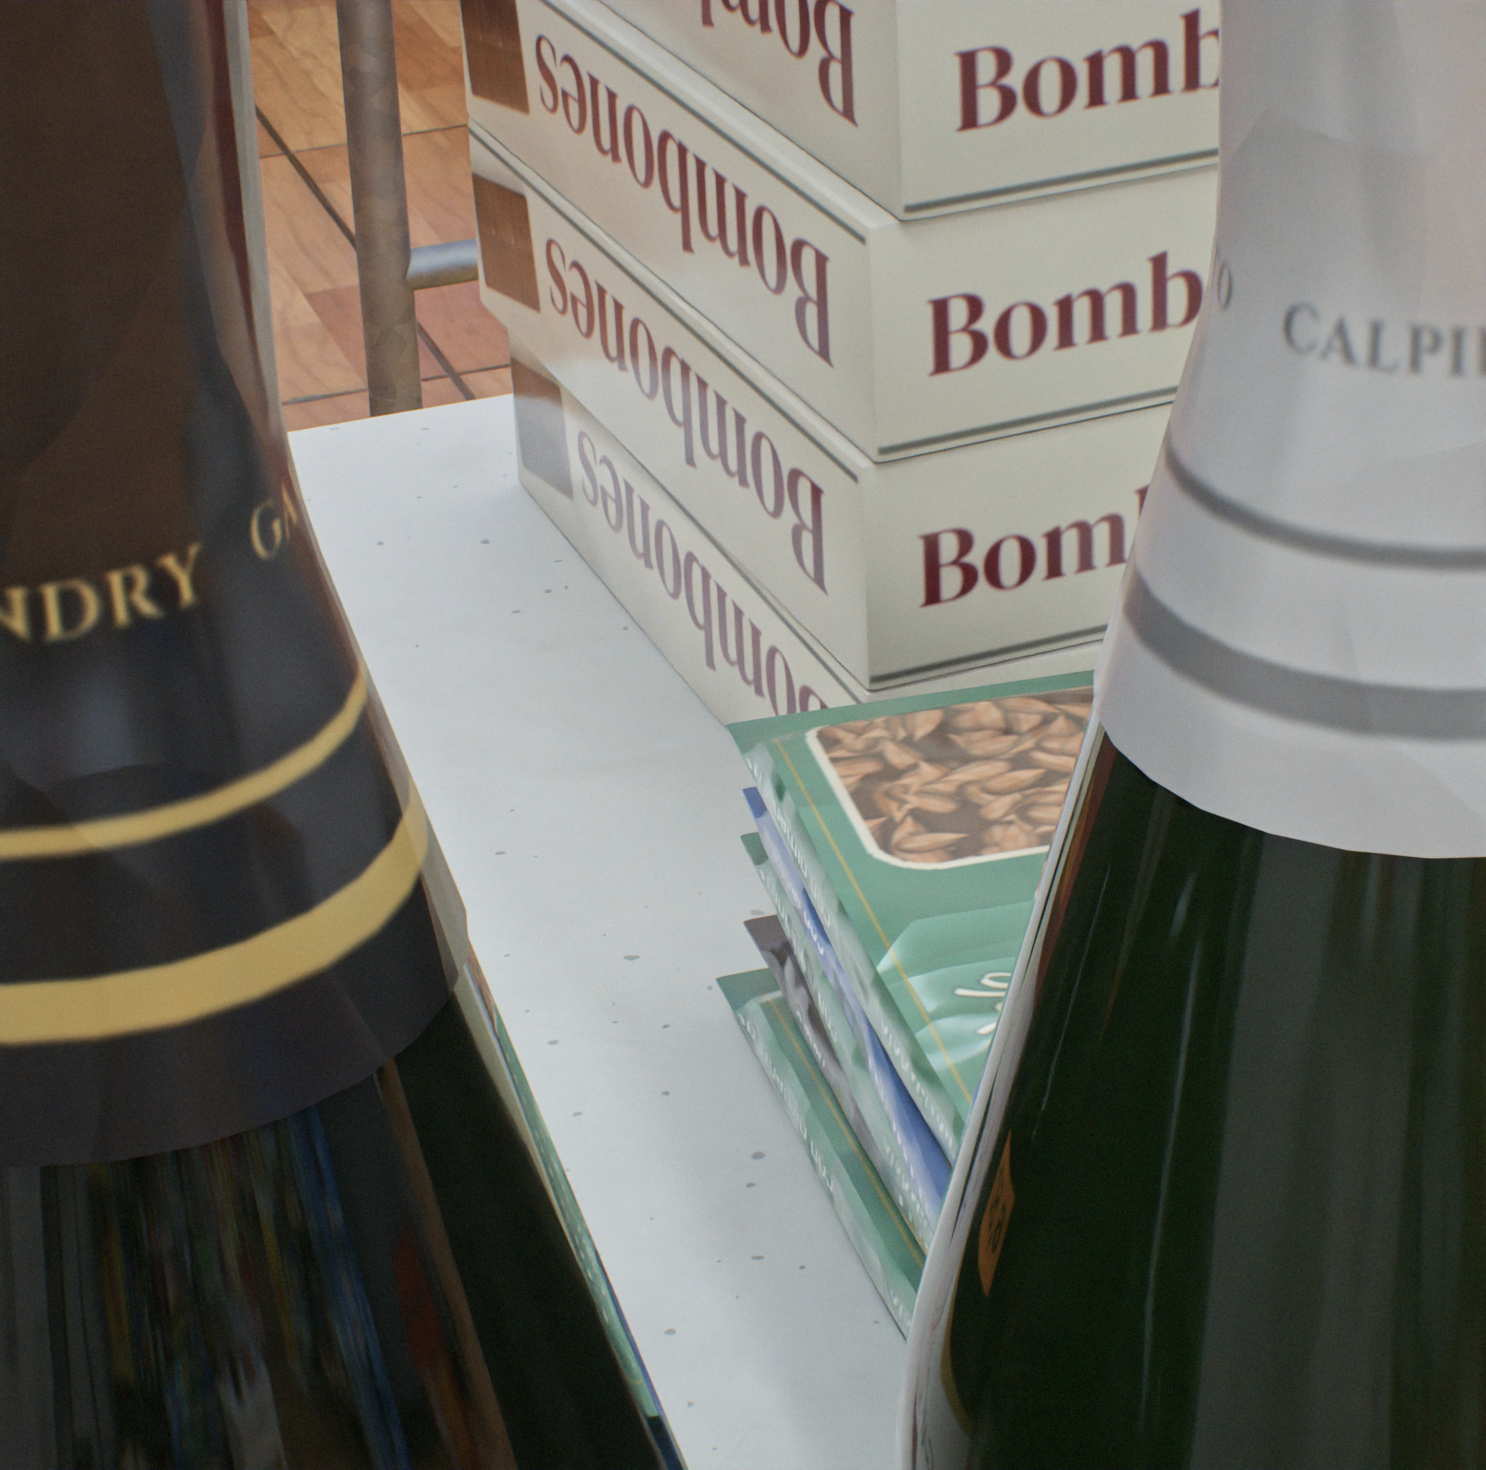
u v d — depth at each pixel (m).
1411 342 0.294
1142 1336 0.320
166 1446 0.279
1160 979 0.315
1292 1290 0.312
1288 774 0.305
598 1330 0.307
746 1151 0.636
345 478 0.864
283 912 0.276
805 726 0.648
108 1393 0.277
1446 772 0.300
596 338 0.772
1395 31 0.285
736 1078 0.655
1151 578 0.315
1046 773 0.618
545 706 0.769
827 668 0.696
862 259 0.648
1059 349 0.666
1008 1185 0.333
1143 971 0.317
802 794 0.619
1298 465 0.300
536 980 0.683
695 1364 0.589
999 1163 0.335
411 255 2.425
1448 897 0.303
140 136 0.256
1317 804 0.304
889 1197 0.602
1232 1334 0.315
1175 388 0.677
